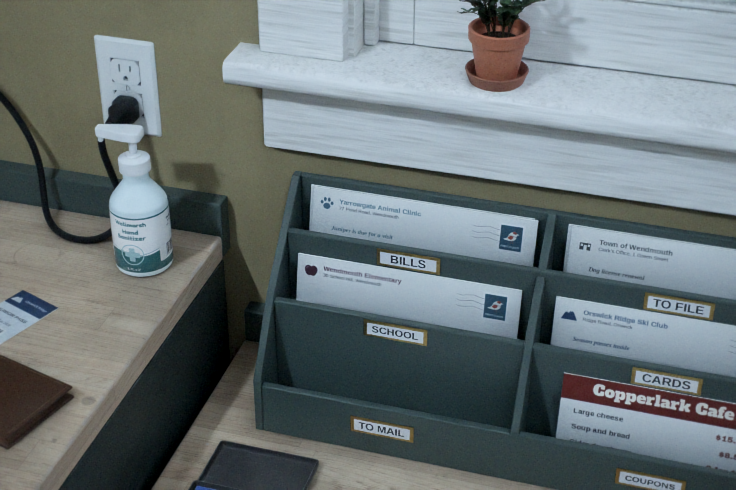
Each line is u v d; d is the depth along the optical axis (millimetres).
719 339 1317
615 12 1310
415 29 1382
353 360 1412
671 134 1253
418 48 1385
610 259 1354
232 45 1402
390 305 1407
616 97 1290
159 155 1505
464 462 1379
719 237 1320
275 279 1404
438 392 1401
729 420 1306
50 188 1547
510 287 1363
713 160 1294
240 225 1523
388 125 1379
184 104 1459
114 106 1449
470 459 1374
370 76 1328
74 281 1430
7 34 1479
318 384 1444
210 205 1492
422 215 1397
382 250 1384
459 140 1364
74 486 1234
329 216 1427
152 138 1495
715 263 1325
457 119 1352
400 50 1381
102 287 1421
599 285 1331
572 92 1299
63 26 1452
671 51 1314
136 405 1346
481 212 1377
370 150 1401
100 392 1272
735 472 1323
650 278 1349
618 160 1324
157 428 1411
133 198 1392
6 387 1256
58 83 1493
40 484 1168
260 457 1398
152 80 1449
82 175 1543
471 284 1372
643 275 1350
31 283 1427
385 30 1392
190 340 1464
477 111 1300
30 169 1554
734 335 1311
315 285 1424
